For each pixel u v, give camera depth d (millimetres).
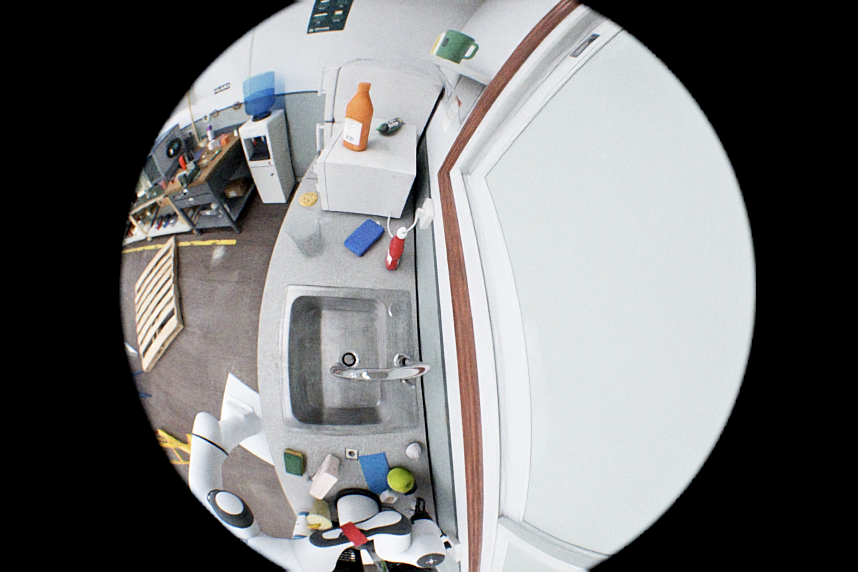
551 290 266
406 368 290
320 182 520
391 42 475
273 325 470
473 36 309
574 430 179
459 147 431
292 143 1079
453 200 472
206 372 638
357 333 738
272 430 340
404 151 596
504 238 376
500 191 387
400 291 695
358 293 631
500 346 350
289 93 603
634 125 87
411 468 478
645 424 85
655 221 107
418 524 233
